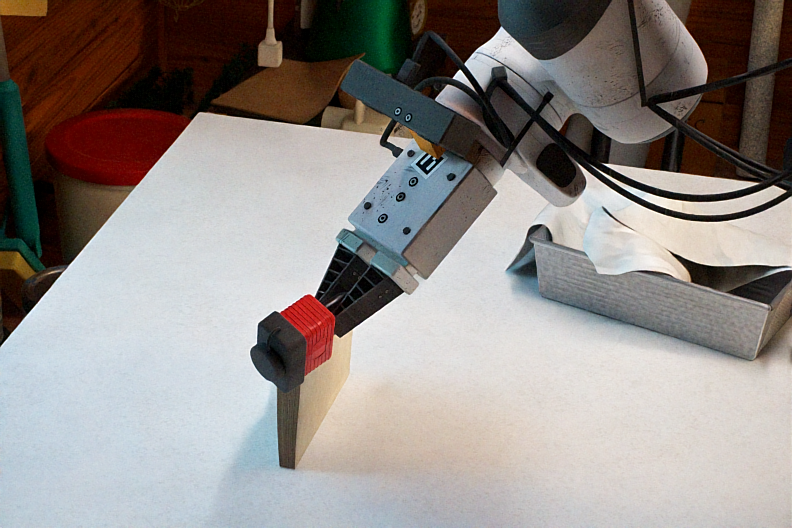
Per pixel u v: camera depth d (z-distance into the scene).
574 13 1.204
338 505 1.543
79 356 1.748
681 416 1.704
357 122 3.106
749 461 1.639
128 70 4.085
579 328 1.851
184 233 2.003
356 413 1.679
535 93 1.326
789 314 1.881
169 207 2.062
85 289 1.873
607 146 3.310
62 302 1.845
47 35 3.570
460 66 1.285
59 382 1.703
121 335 1.790
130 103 3.861
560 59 1.242
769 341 1.846
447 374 1.753
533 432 1.665
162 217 2.037
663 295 1.821
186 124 3.287
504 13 1.242
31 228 3.141
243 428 1.646
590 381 1.755
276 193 2.111
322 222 2.047
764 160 3.961
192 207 2.065
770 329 1.820
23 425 1.632
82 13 3.746
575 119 3.580
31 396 1.678
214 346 1.779
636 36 1.226
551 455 1.631
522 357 1.790
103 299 1.855
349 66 3.680
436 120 1.264
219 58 4.273
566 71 1.252
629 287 1.839
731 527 1.543
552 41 1.223
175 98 3.995
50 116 3.646
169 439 1.623
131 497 1.538
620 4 1.216
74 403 1.670
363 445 1.631
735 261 1.856
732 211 2.130
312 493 1.558
